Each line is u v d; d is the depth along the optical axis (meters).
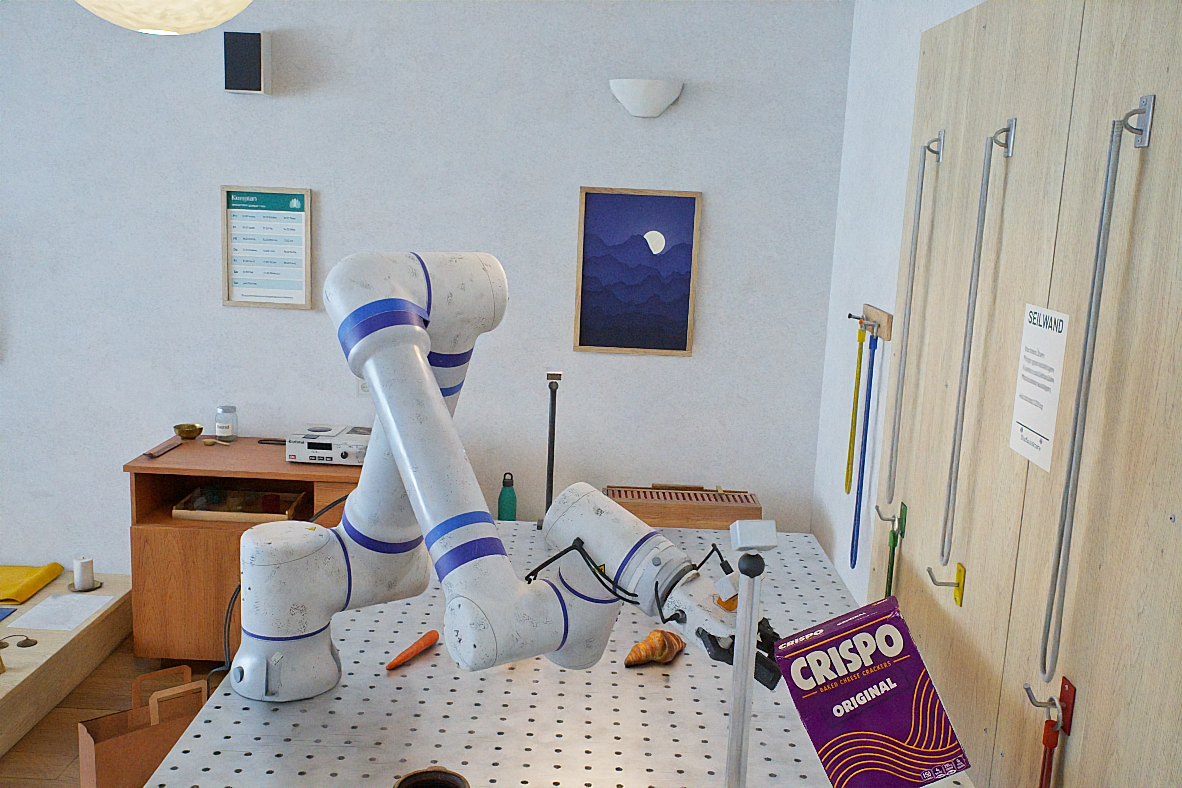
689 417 4.365
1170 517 1.618
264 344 4.337
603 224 4.222
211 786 1.686
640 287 4.264
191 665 4.158
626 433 4.381
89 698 3.866
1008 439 2.278
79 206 4.248
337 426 4.170
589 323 4.294
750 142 4.165
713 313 4.287
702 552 2.879
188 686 2.961
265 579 1.940
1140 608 1.700
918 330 2.962
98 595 4.270
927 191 2.938
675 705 2.019
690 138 4.165
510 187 4.210
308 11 4.101
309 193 4.206
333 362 4.346
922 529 2.843
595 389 4.350
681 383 4.341
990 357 2.405
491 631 1.414
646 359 4.325
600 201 4.206
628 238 4.230
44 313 4.328
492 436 4.392
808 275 4.254
